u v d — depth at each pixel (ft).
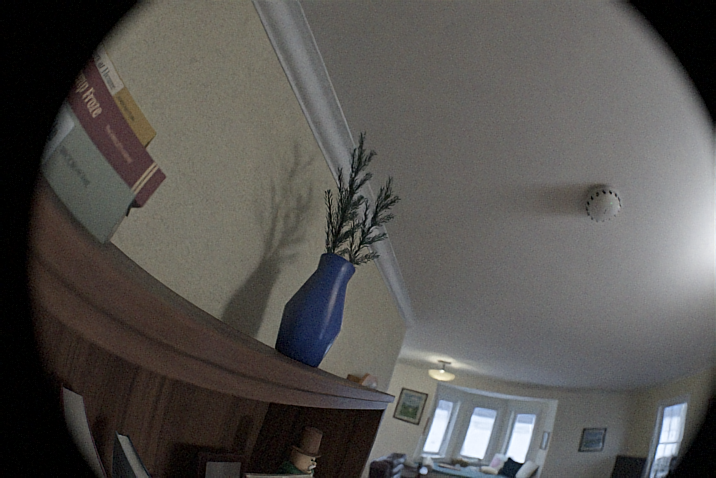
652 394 6.359
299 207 2.153
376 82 1.725
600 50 0.723
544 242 2.630
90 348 0.482
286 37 1.288
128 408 0.627
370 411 1.632
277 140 1.724
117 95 0.216
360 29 1.304
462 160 2.165
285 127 1.763
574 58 0.910
